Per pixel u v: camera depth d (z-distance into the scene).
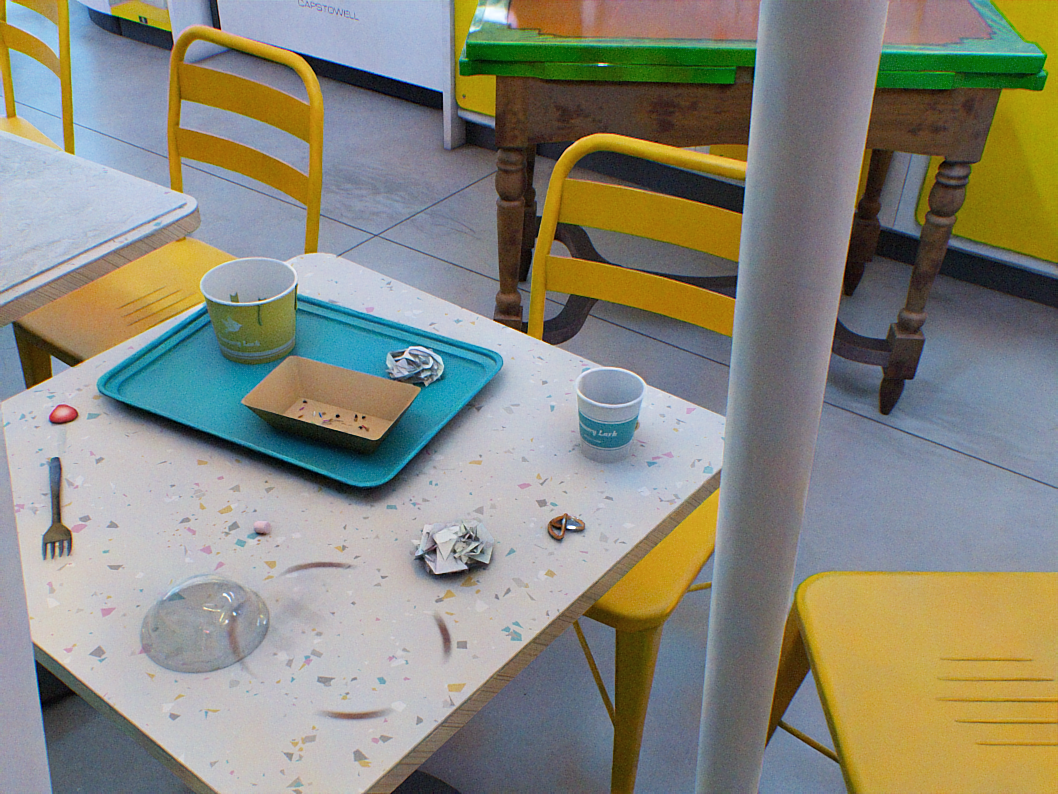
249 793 0.781
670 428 1.103
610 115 2.044
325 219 3.170
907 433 2.351
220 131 3.681
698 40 1.967
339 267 1.368
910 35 1.970
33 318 1.885
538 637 0.897
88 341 1.831
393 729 0.822
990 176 2.624
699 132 2.045
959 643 1.296
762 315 0.462
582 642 1.637
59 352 1.813
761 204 0.429
